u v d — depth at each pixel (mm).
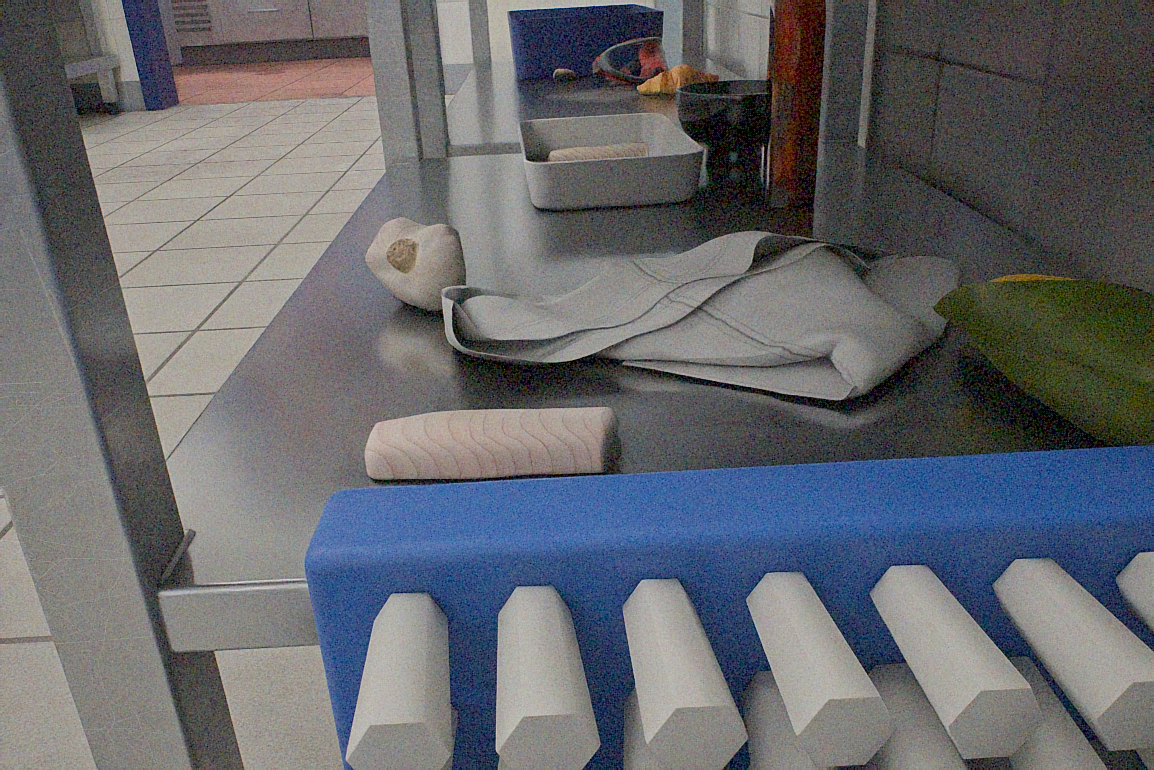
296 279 1361
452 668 188
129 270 1445
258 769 520
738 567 180
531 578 180
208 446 442
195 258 1490
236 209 1795
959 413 437
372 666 164
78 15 3141
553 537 179
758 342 489
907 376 477
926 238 700
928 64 909
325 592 180
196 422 467
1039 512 180
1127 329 376
